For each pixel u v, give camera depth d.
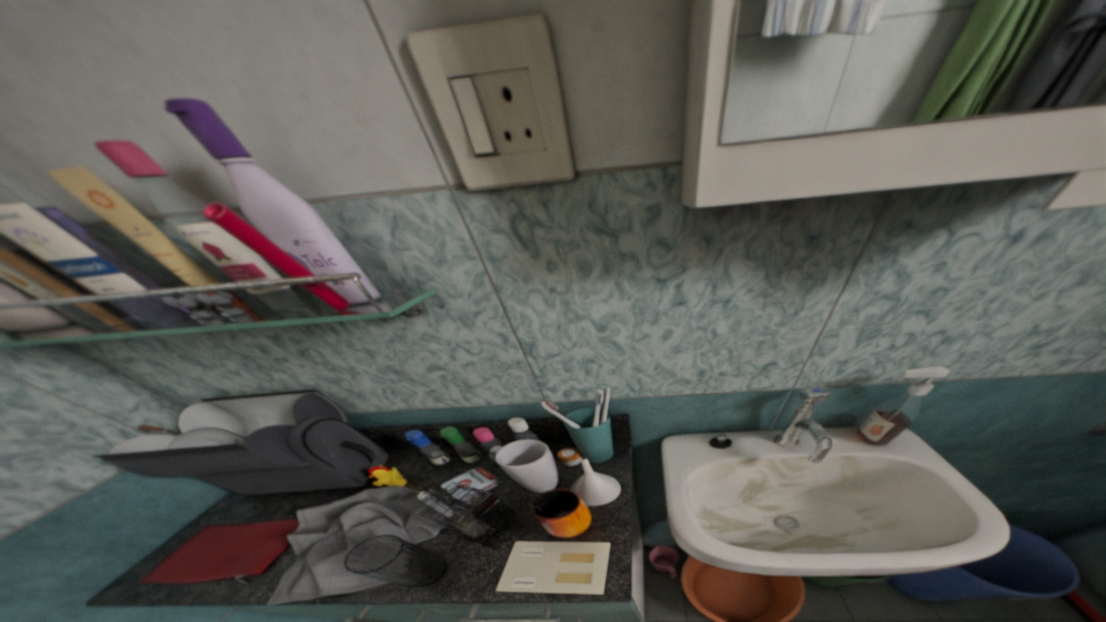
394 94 0.243
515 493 0.527
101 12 0.212
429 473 0.583
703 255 0.341
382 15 0.213
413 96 0.244
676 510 0.474
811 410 0.496
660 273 0.357
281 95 0.243
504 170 0.276
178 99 0.212
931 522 0.495
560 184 0.289
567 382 0.501
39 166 0.279
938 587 0.940
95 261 0.297
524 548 0.441
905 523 0.537
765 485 0.625
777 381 0.499
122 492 0.483
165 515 0.524
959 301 0.385
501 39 0.217
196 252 0.339
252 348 0.446
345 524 0.450
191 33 0.219
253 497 0.570
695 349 0.447
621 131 0.260
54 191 0.294
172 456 0.414
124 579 0.456
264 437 0.435
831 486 0.617
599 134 0.262
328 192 0.295
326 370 0.480
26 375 0.412
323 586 0.402
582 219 0.313
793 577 1.031
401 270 0.355
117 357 0.459
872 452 0.536
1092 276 0.360
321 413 0.525
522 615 0.665
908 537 0.522
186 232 0.272
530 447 0.489
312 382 0.502
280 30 0.218
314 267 0.299
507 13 0.212
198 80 0.237
